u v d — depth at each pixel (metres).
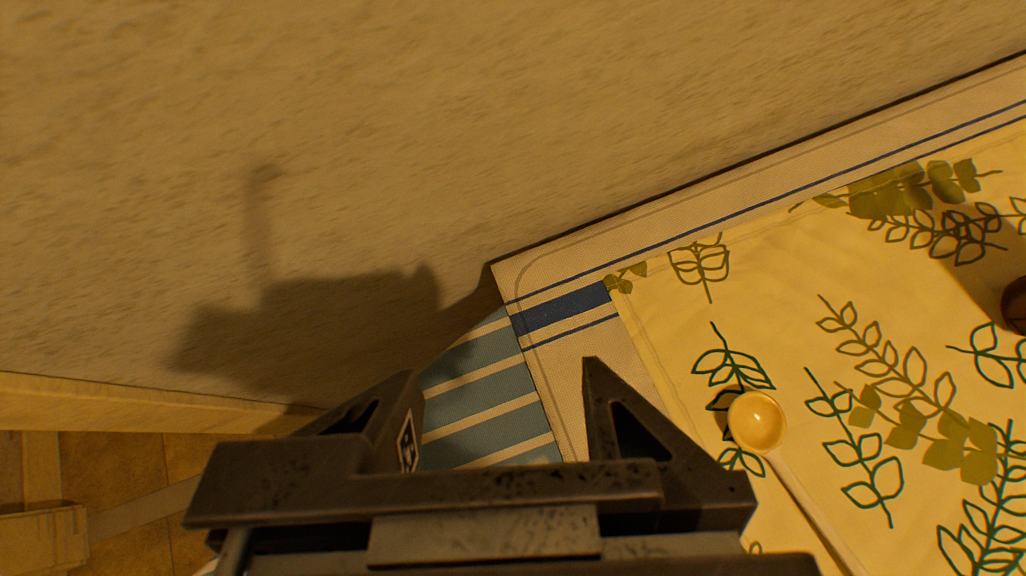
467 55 0.210
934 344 0.341
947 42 0.348
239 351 0.412
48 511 1.253
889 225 0.367
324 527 0.100
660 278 0.380
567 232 0.423
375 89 0.209
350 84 0.202
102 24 0.150
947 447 0.323
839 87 0.353
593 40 0.227
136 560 1.281
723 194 0.391
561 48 0.225
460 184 0.298
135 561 1.281
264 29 0.169
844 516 0.320
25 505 1.269
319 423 0.121
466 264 0.411
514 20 0.201
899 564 0.309
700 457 0.118
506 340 0.385
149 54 0.163
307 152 0.229
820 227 0.374
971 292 0.346
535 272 0.395
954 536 0.309
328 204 0.271
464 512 0.091
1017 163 0.366
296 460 0.100
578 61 0.236
